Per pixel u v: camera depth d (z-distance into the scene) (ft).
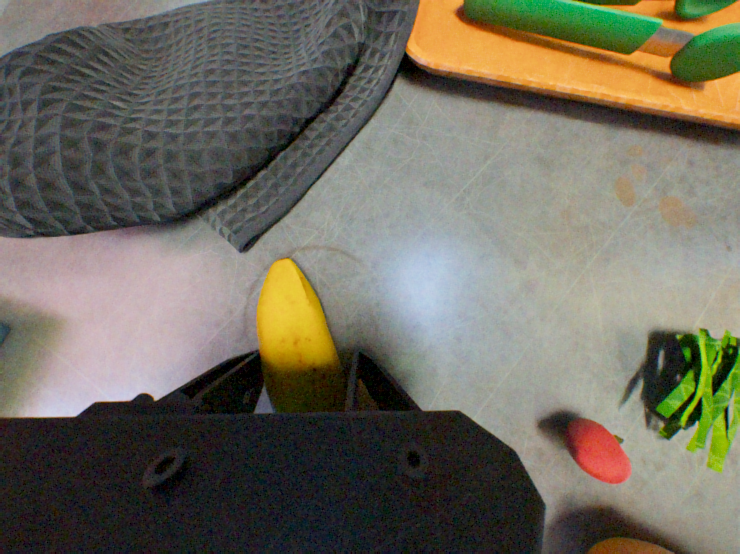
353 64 0.463
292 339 0.292
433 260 0.420
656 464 0.366
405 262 0.420
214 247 0.433
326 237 0.430
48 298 0.426
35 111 0.292
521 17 0.434
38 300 0.426
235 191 0.425
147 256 0.433
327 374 0.298
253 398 0.309
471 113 0.459
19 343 0.416
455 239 0.424
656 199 0.426
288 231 0.434
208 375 0.277
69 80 0.318
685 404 0.340
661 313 0.398
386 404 0.292
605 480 0.301
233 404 0.263
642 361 0.388
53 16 0.516
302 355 0.291
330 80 0.408
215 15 0.456
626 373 0.386
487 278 0.413
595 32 0.418
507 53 0.467
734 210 0.420
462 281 0.413
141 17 0.510
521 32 0.473
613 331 0.396
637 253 0.413
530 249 0.419
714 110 0.385
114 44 0.397
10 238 0.444
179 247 0.434
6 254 0.440
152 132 0.333
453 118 0.458
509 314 0.404
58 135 0.291
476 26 0.478
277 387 0.279
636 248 0.414
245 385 0.289
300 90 0.389
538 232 0.423
